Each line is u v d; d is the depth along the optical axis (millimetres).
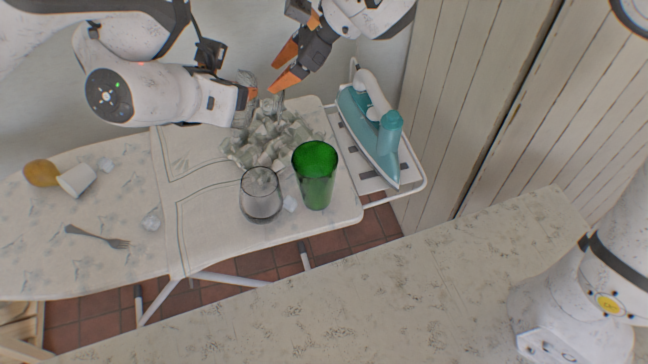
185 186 939
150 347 750
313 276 818
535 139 995
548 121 943
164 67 585
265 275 1745
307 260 1751
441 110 1195
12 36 388
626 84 908
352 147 1013
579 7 671
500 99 908
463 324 763
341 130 1048
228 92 637
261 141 972
